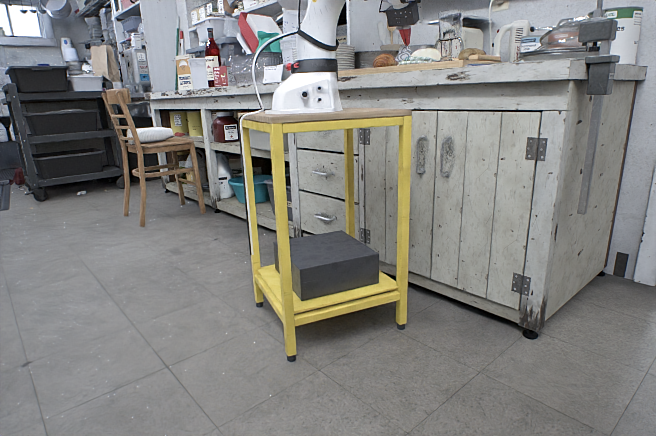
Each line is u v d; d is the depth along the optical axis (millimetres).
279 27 2340
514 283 1220
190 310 1471
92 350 1249
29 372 1152
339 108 1168
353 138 1600
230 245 2109
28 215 2829
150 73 3958
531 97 1071
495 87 1137
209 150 2579
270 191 2253
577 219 1267
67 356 1222
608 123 1287
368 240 1657
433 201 1382
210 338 1294
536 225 1134
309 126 1010
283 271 1081
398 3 1578
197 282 1695
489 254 1264
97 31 5289
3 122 5440
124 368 1160
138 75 3924
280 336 1293
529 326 1212
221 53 2723
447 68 1201
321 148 1757
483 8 1783
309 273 1179
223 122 2447
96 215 2765
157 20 3902
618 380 1038
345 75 1553
